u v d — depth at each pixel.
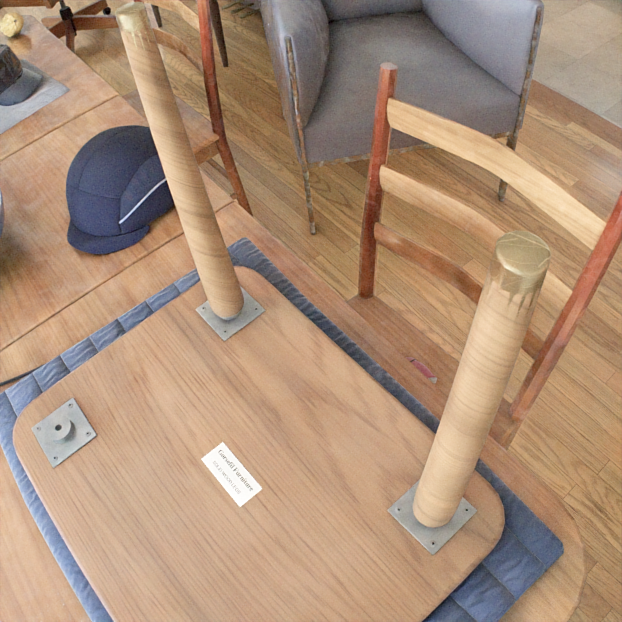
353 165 2.051
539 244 0.222
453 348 1.566
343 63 1.609
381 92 0.805
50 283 0.840
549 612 0.512
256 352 0.670
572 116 2.133
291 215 1.925
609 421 1.385
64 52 1.293
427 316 1.637
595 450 1.344
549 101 2.200
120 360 0.678
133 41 0.401
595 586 1.144
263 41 2.659
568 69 2.346
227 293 0.651
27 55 1.314
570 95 2.227
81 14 2.847
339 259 1.792
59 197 0.960
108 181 0.811
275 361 0.660
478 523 0.527
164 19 2.930
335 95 1.550
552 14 2.663
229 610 0.497
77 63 1.247
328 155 1.607
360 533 0.534
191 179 0.517
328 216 1.908
